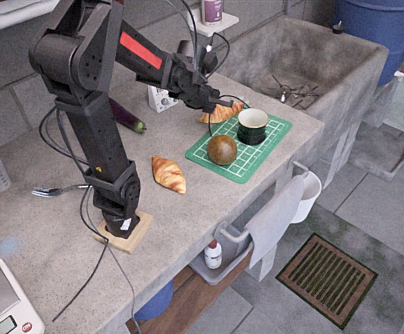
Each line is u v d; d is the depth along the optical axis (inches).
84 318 23.61
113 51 17.94
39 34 17.48
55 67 16.84
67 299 24.58
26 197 31.37
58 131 37.80
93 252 27.15
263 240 30.57
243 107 39.14
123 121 36.81
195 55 25.85
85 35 16.68
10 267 26.51
